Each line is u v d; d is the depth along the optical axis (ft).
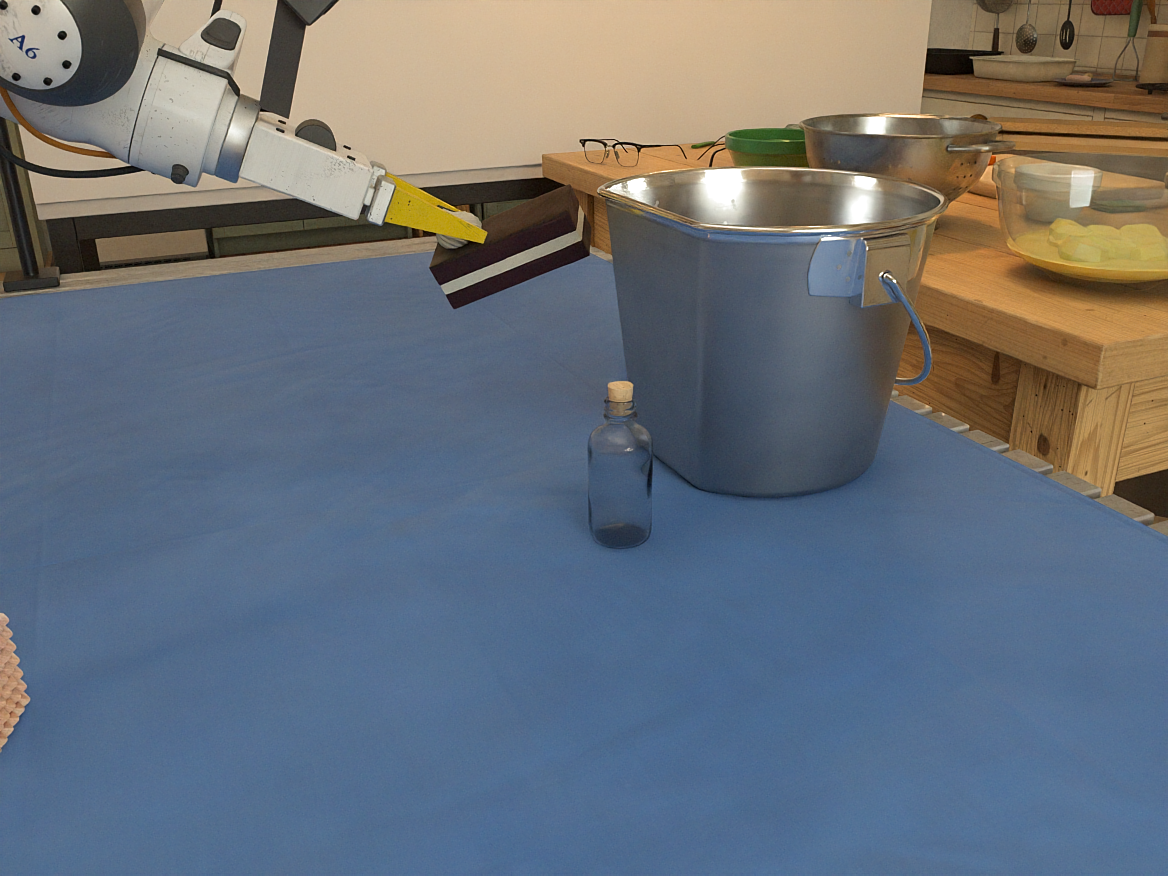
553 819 1.414
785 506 2.269
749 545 2.111
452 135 6.647
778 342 2.095
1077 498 2.288
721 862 1.340
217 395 2.947
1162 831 1.379
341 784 1.481
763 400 2.164
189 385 3.027
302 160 2.369
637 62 6.990
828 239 1.986
